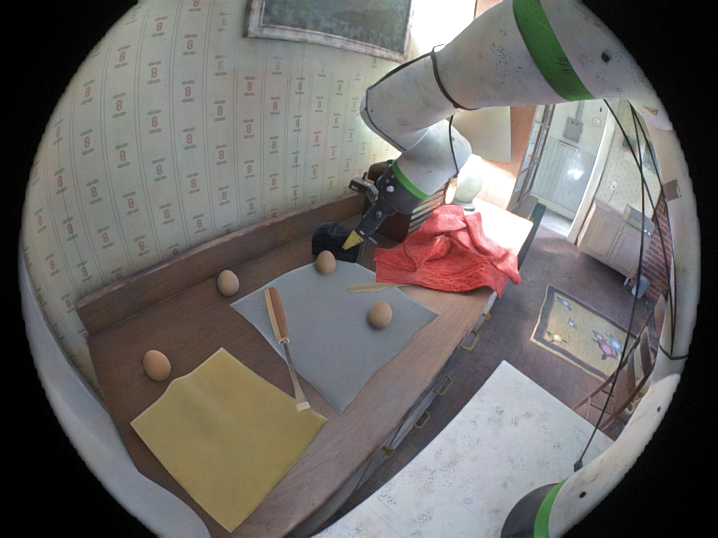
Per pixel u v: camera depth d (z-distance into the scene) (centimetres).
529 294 225.7
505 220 108.3
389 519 25.8
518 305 211.8
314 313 55.3
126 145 36.5
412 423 87.5
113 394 32.3
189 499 23.8
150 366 34.5
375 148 91.3
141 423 30.4
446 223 82.4
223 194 57.5
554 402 40.7
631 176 245.7
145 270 46.4
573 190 398.1
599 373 152.9
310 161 72.8
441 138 47.6
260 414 36.8
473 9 94.6
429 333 54.4
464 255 71.9
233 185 58.4
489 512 25.9
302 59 55.2
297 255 70.8
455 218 84.7
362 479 69.8
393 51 71.9
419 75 32.8
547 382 150.2
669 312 20.6
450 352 50.8
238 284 55.5
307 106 63.3
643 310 222.8
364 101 46.4
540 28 14.9
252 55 46.2
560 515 15.5
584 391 142.6
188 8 30.4
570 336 184.7
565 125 365.6
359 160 88.0
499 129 87.4
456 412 133.4
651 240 219.2
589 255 312.2
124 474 12.6
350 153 83.2
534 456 32.5
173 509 16.5
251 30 40.9
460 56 24.7
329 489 29.4
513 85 21.9
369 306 58.8
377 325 52.3
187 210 52.2
